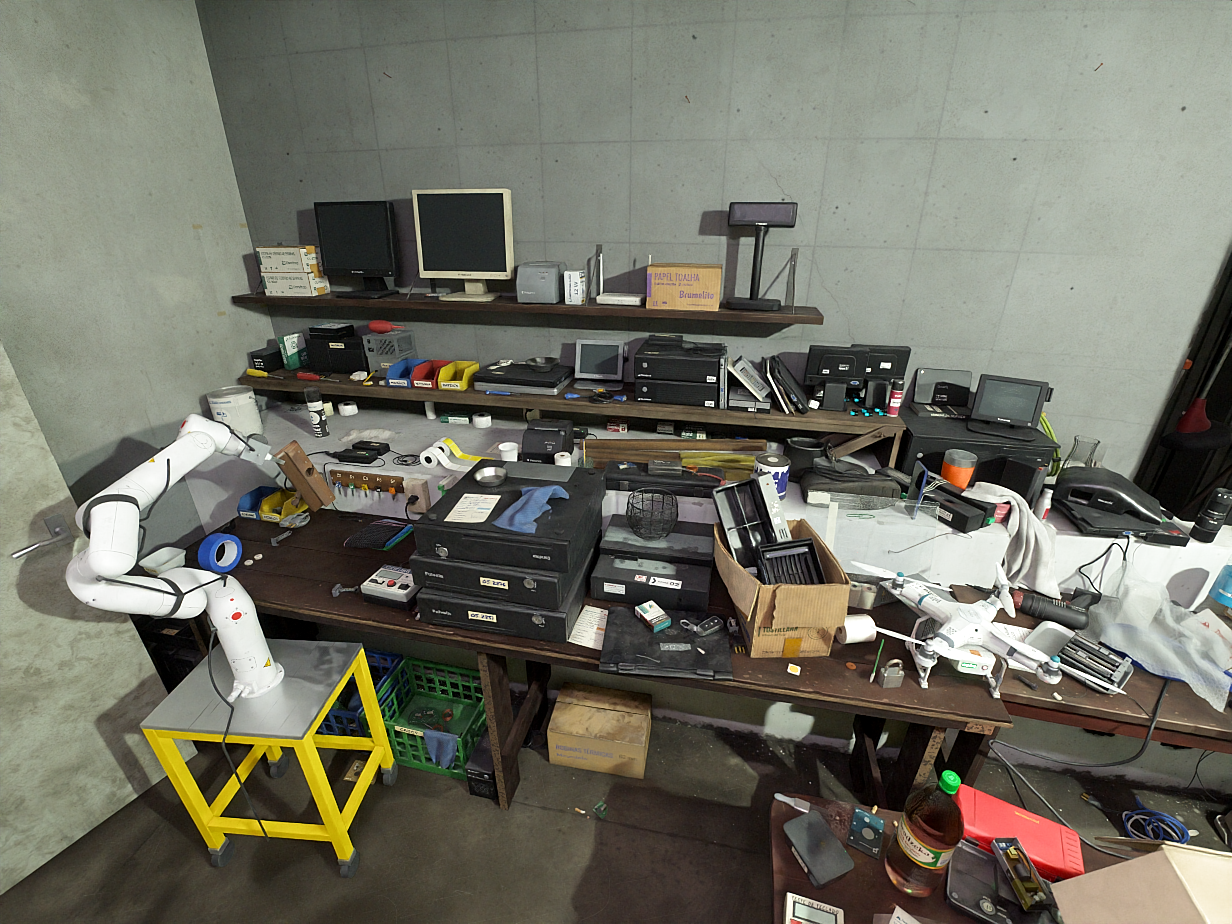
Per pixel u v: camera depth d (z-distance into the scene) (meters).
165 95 1.884
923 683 1.239
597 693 2.008
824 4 1.584
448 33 1.822
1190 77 1.469
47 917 1.457
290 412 2.435
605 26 1.723
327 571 1.646
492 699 1.562
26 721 1.484
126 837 1.670
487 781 1.772
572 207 1.977
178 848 1.646
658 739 2.038
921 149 1.683
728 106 1.745
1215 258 1.629
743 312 1.809
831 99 1.679
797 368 2.048
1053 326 1.807
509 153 1.944
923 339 1.913
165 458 1.283
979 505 1.526
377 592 1.477
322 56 1.934
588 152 1.889
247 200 2.229
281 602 1.511
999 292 1.801
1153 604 1.367
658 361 1.873
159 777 1.840
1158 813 1.714
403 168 2.044
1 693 1.425
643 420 2.269
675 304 1.853
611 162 1.888
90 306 1.728
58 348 1.651
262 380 2.232
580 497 1.484
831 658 1.330
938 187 1.715
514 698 2.210
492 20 1.780
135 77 1.779
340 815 1.507
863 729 1.746
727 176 1.831
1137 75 1.494
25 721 1.482
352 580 1.607
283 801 1.797
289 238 2.261
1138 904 0.676
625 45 1.733
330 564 1.680
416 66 1.886
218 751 1.963
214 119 2.077
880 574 1.365
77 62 1.610
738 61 1.689
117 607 1.161
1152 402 1.835
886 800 1.528
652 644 1.342
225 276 2.202
